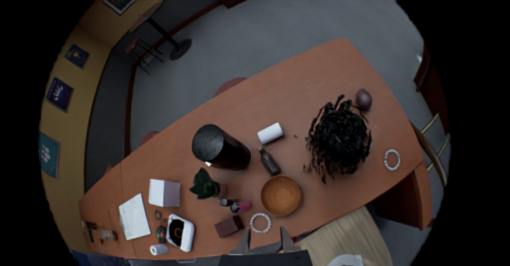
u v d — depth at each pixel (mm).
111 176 956
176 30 3172
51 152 1009
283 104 623
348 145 375
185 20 3027
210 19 2858
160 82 2780
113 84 2644
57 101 1214
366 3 1673
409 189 425
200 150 505
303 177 529
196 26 2963
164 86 2684
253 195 573
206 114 745
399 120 435
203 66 2429
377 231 500
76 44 1532
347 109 378
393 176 406
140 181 808
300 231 482
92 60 2105
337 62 583
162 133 827
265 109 645
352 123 384
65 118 1406
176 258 609
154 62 3155
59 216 787
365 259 478
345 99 538
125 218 793
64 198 1049
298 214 501
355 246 523
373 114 484
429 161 830
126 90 2988
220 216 595
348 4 1804
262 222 536
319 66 608
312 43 1849
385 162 424
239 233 552
